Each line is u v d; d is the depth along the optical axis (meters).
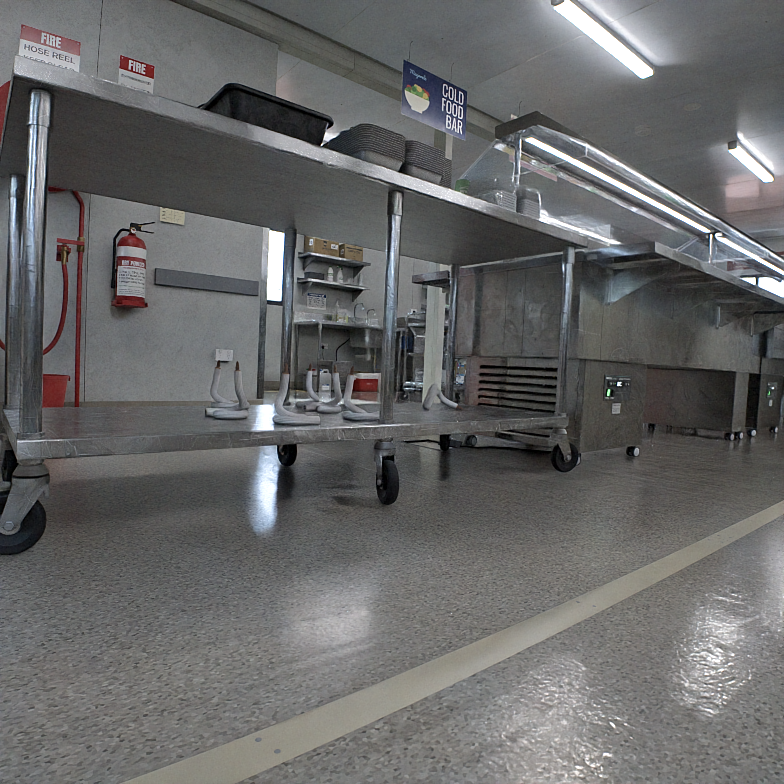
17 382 1.435
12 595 0.805
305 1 3.327
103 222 3.019
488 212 1.646
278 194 1.537
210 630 0.746
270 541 1.136
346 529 1.245
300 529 1.229
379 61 4.006
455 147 5.592
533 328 2.242
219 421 1.384
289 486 1.645
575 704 0.609
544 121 2.248
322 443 2.543
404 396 5.866
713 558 1.128
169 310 3.292
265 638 0.734
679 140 5.058
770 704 0.607
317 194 1.525
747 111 4.372
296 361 7.216
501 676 0.665
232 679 0.632
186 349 3.375
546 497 1.645
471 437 2.668
